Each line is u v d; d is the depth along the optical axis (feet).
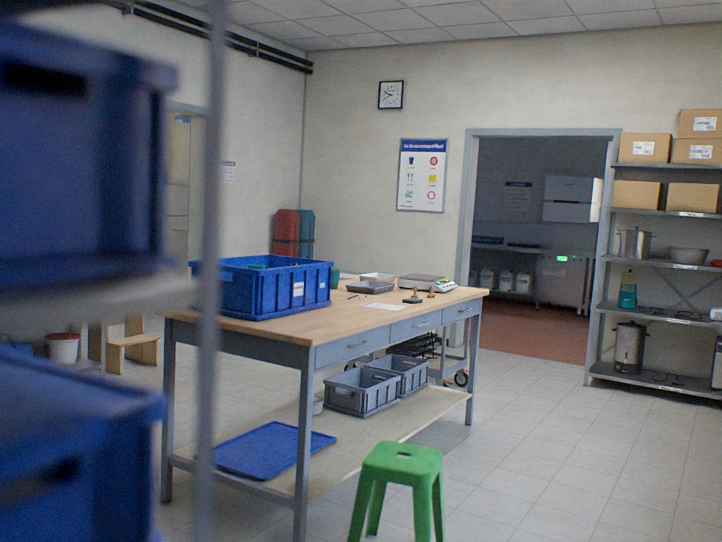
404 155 21.591
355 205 22.722
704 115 15.960
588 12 16.708
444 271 21.205
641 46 17.780
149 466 2.902
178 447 11.769
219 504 9.736
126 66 2.559
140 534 2.957
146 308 2.465
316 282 10.049
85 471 2.594
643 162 16.639
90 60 2.417
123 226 2.688
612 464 12.204
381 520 9.549
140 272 2.813
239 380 16.139
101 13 15.906
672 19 16.891
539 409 15.272
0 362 3.390
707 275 17.375
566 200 28.802
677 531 9.760
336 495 10.259
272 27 20.195
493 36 19.658
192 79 18.713
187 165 26.608
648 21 17.172
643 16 16.767
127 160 2.669
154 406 2.884
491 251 33.264
